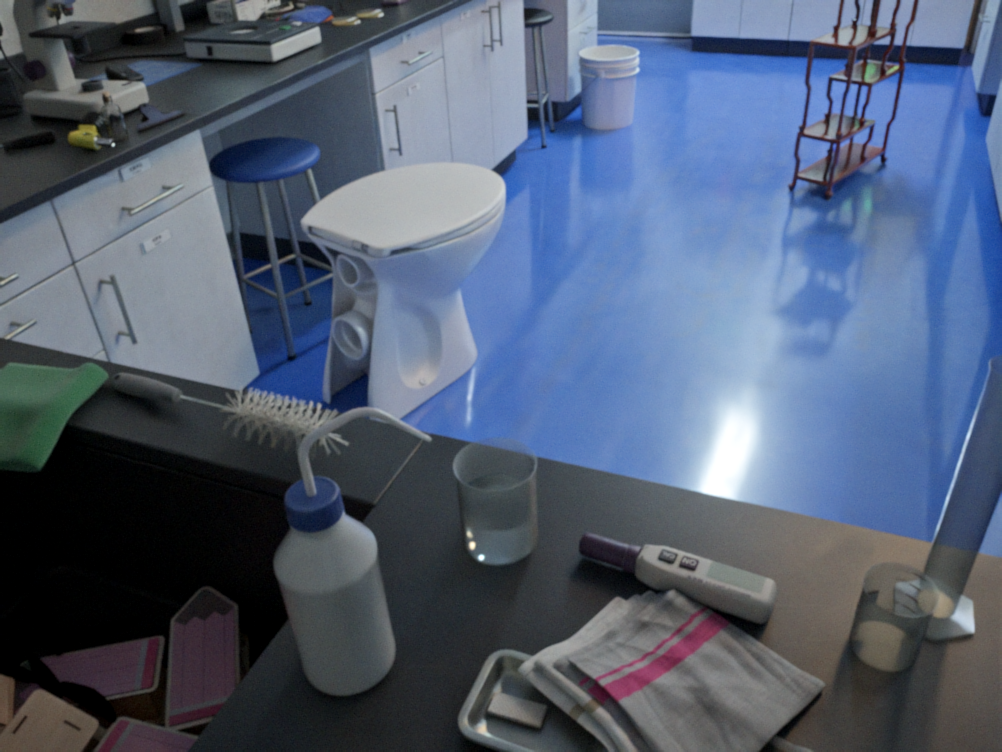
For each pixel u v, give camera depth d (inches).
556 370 98.96
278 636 26.57
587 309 110.59
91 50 99.11
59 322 67.25
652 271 118.69
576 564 28.53
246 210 123.33
